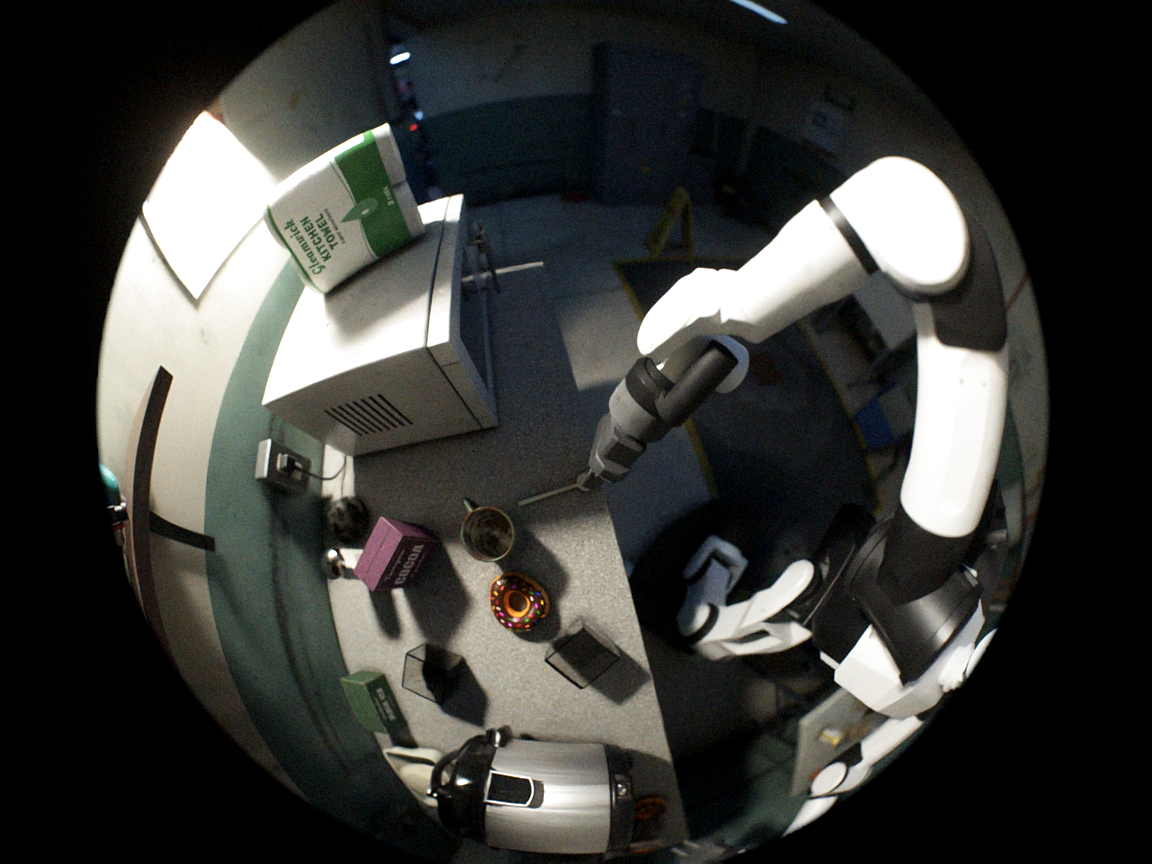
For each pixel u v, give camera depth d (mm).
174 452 120
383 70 509
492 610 391
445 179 2258
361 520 460
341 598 393
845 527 391
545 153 2278
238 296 269
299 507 407
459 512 487
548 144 2186
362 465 521
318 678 232
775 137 1681
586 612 413
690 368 273
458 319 374
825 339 1844
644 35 1004
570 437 549
